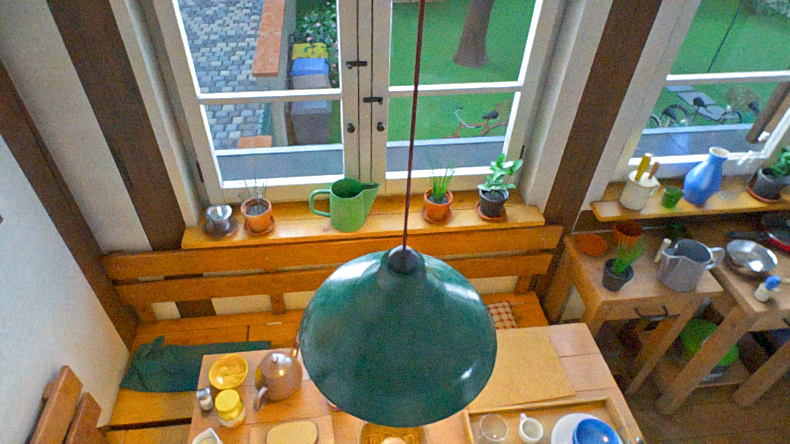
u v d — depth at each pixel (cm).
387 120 157.3
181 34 132.3
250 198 161.3
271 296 196.6
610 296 171.6
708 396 228.7
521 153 171.9
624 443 136.9
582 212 186.9
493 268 196.7
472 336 77.2
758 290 167.9
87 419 147.7
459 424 141.9
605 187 179.6
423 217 173.9
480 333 78.6
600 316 181.3
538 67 150.3
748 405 224.8
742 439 213.9
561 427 138.3
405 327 72.9
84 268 160.0
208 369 154.0
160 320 202.1
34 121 137.9
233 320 202.5
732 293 174.4
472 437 133.4
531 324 202.9
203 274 187.5
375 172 170.8
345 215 164.1
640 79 150.3
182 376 182.8
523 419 137.8
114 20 122.3
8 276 123.0
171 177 156.0
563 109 154.7
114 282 180.9
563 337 164.5
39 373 133.1
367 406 72.6
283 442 135.3
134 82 133.6
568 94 151.2
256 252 176.2
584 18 135.3
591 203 182.9
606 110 156.5
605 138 164.1
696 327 222.9
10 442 119.9
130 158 149.5
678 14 137.5
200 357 188.6
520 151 171.5
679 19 144.7
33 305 132.3
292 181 171.5
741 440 213.6
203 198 175.6
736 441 213.3
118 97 136.0
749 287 172.9
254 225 164.5
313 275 187.8
